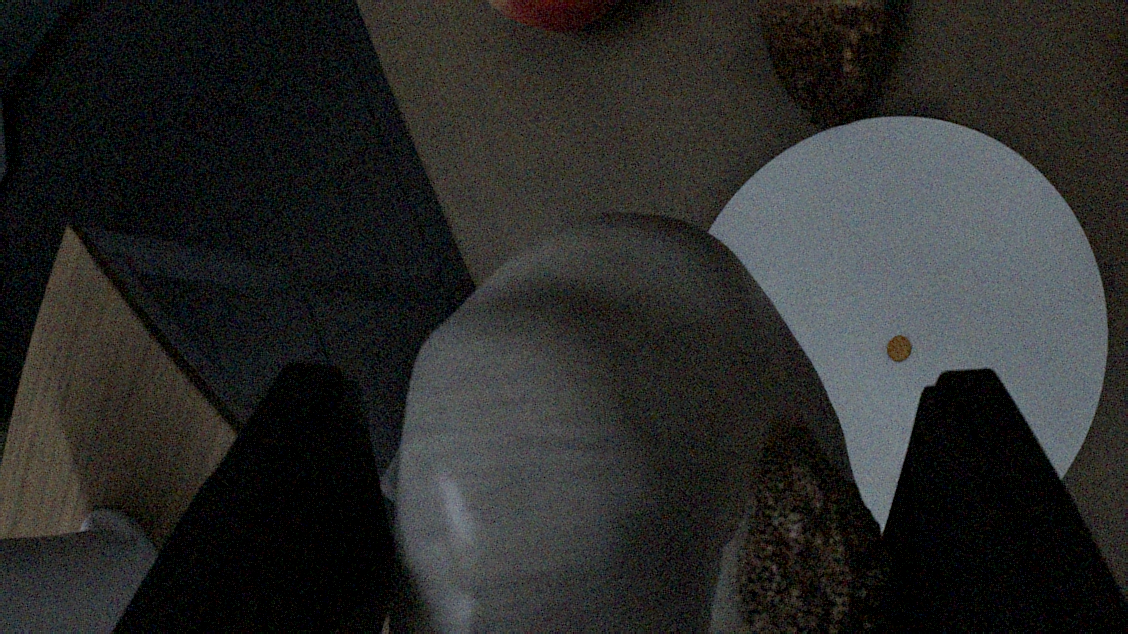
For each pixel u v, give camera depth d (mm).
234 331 1610
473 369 58
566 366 57
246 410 491
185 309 1683
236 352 1599
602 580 53
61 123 2037
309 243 1560
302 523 60
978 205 314
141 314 514
